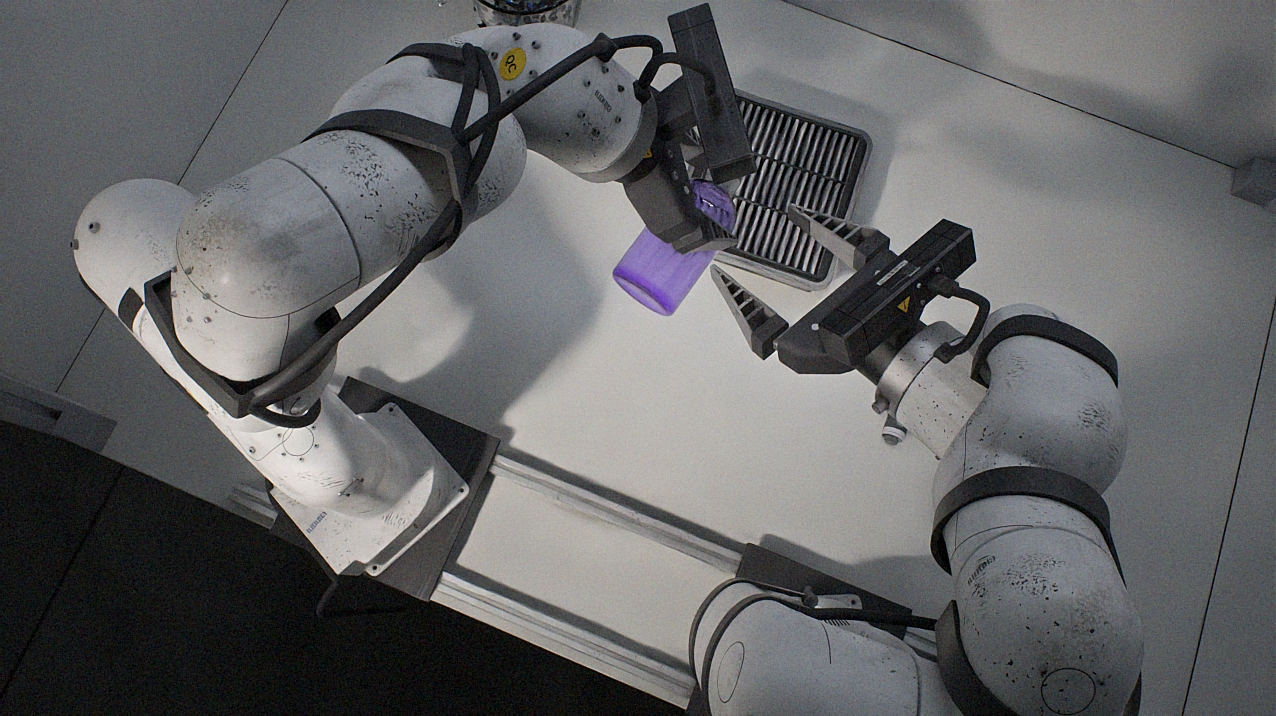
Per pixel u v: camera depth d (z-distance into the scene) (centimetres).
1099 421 48.7
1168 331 102.8
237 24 103.7
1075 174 107.7
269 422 48.6
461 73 57.5
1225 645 89.8
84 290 96.1
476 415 98.4
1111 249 105.3
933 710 43.9
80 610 165.7
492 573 94.1
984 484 48.8
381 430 87.3
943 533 52.2
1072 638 39.7
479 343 100.5
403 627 166.4
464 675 164.4
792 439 98.5
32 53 77.8
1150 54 97.6
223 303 42.0
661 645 92.6
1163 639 93.9
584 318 101.5
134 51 89.6
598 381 99.7
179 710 161.7
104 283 49.8
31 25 76.5
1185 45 94.6
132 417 97.4
